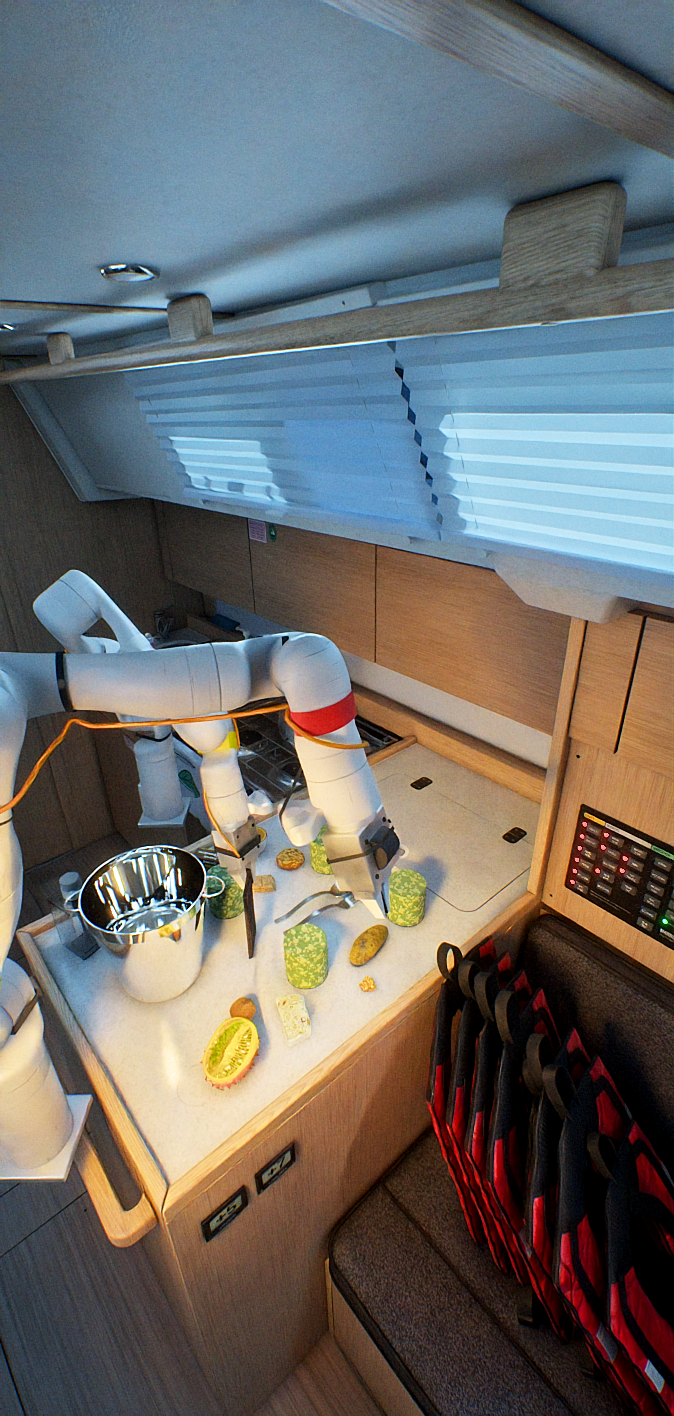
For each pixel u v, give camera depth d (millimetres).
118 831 2937
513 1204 869
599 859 1134
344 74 261
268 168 369
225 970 1138
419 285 735
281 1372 1256
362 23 224
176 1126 894
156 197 416
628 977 1125
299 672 595
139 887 1154
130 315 1015
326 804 652
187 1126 894
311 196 424
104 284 730
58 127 304
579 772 1111
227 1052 950
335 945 1184
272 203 437
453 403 788
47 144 324
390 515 1053
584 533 770
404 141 334
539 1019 1039
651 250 512
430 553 1058
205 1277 914
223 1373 1074
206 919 1251
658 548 708
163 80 261
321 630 1911
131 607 2599
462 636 1485
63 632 1019
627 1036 1127
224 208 446
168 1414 1237
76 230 492
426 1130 1304
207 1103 923
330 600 1829
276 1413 1236
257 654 647
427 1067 1198
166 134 316
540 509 806
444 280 707
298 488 1213
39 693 586
